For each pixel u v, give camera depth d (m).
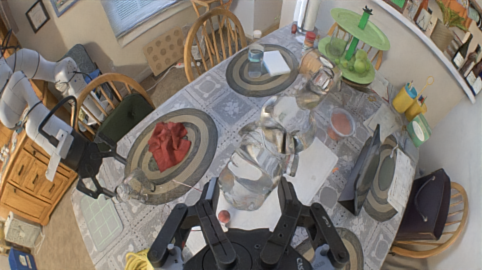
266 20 2.112
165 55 1.834
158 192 0.543
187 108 0.700
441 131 0.771
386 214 0.479
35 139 0.175
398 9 0.630
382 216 0.478
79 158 0.255
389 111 0.694
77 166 0.255
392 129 0.648
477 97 0.329
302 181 0.562
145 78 1.876
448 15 0.330
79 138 0.264
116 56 1.418
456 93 0.578
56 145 0.164
